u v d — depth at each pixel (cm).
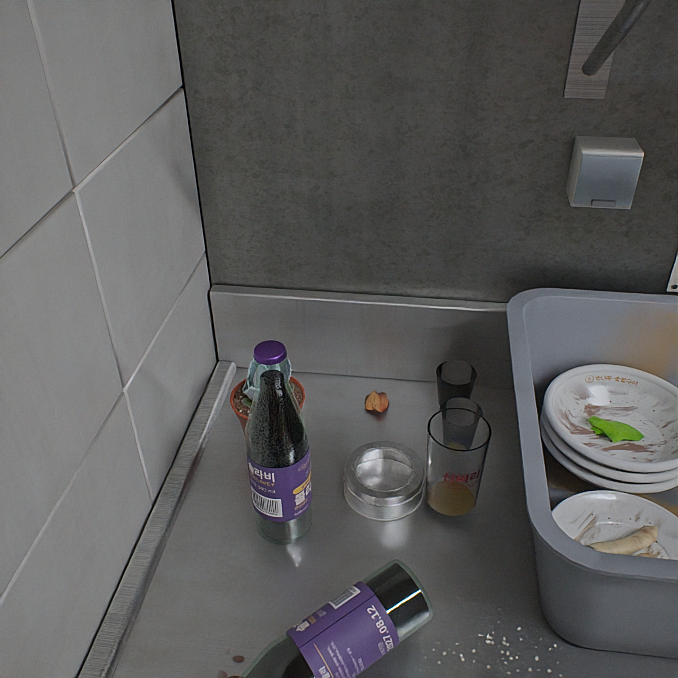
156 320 73.1
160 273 73.3
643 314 79.6
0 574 48.0
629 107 71.3
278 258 87.3
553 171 76.2
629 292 83.5
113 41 59.1
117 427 65.3
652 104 70.9
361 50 71.6
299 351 92.6
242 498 77.0
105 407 62.5
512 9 67.5
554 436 75.0
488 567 69.5
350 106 75.0
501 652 62.3
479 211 80.1
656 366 82.3
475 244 82.6
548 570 58.5
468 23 68.8
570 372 81.2
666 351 81.3
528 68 70.4
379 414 87.8
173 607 66.2
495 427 85.7
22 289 48.2
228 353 94.4
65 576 57.3
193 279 84.1
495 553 70.8
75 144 54.0
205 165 81.3
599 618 57.9
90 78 55.6
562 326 81.6
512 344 72.6
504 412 87.9
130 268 65.7
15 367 48.1
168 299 76.2
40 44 48.5
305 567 69.7
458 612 65.5
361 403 89.5
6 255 46.5
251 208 83.7
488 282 85.3
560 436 73.4
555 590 58.8
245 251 87.3
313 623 57.6
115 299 63.0
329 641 56.2
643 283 82.6
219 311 90.5
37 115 48.6
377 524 73.9
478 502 76.2
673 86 69.6
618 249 80.5
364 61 72.2
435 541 72.1
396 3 68.6
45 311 51.4
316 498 76.9
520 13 67.6
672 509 74.5
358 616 57.4
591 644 61.3
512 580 68.3
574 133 73.6
